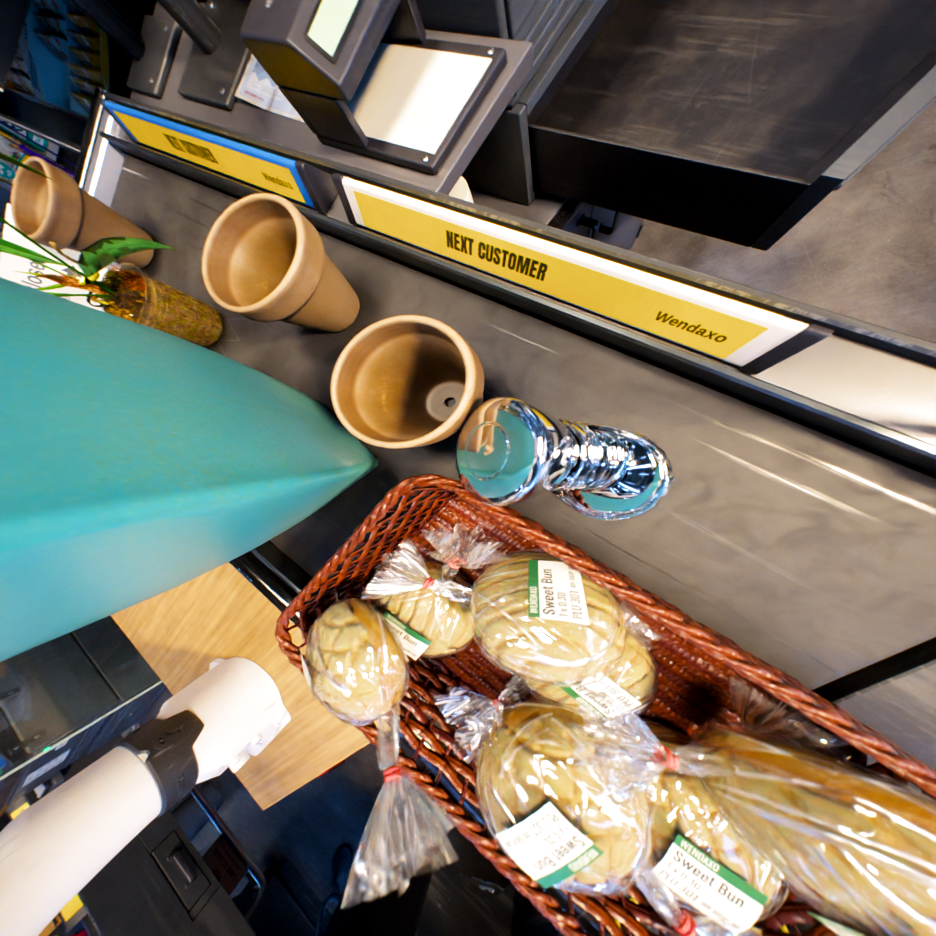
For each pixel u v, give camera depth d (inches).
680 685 8.98
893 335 6.37
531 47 9.09
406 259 10.60
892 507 7.18
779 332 6.35
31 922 9.54
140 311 12.15
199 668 20.67
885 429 6.43
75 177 16.93
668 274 7.76
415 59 9.90
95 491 3.61
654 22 12.76
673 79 12.70
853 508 7.42
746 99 11.95
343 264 12.14
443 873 37.50
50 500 3.24
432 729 9.93
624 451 5.89
